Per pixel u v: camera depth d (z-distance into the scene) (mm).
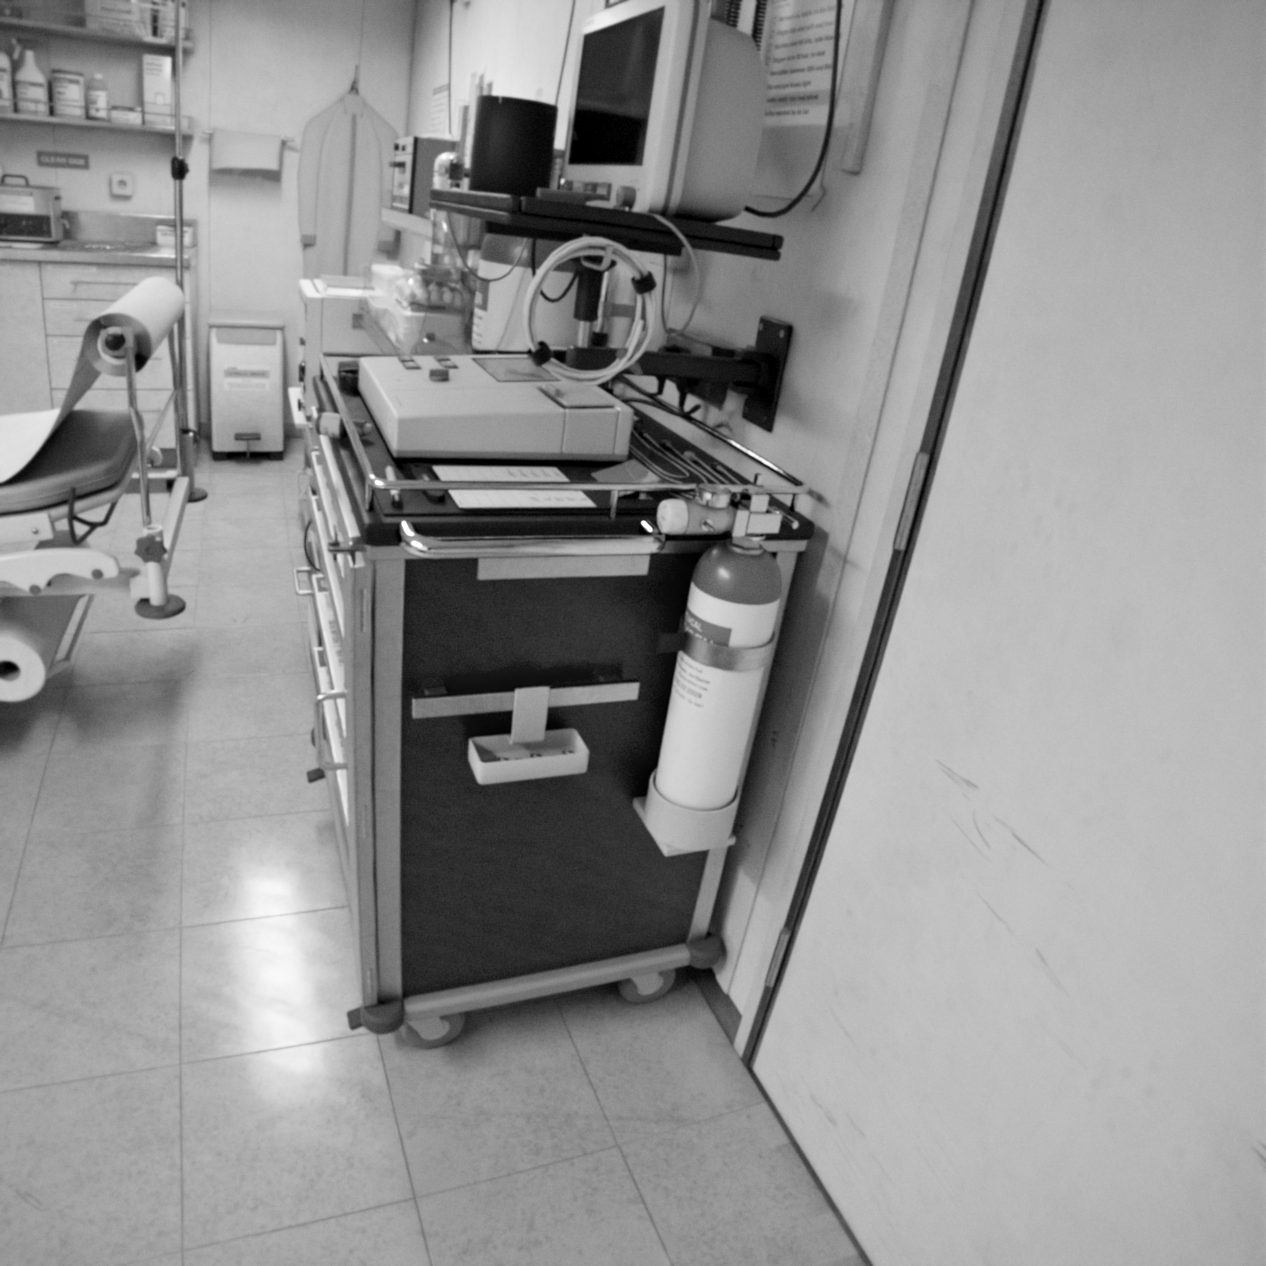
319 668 1578
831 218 1068
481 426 1068
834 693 1131
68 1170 1041
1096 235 728
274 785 1849
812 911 1203
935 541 951
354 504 932
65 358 3159
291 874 1621
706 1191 1178
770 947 1299
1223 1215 649
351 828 1068
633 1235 1104
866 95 964
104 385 3262
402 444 1040
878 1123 1079
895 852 1038
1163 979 708
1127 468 724
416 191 2179
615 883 1273
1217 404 643
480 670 1021
